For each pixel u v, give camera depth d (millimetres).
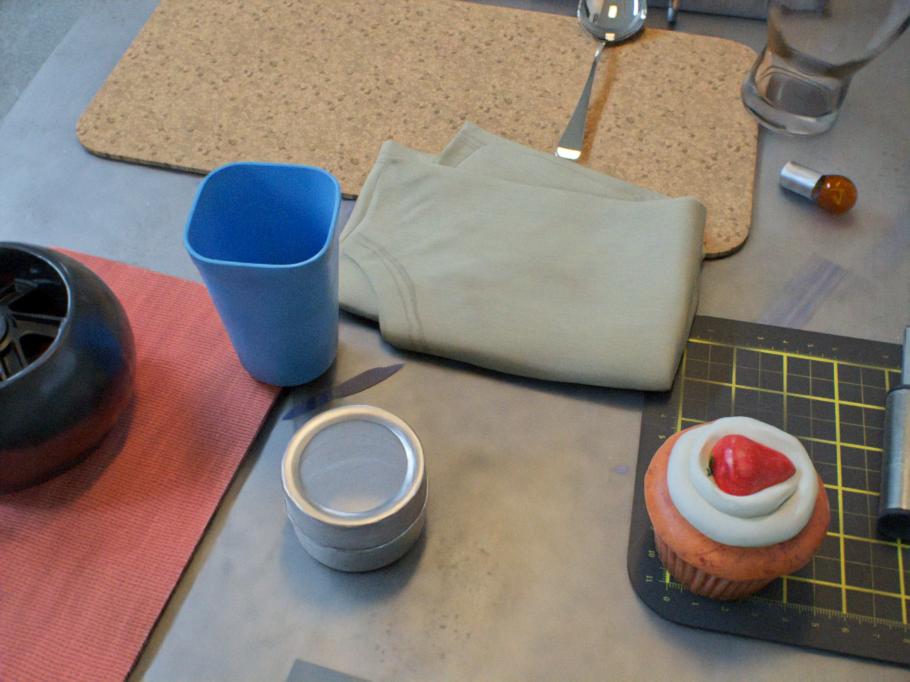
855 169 641
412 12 725
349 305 553
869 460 507
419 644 450
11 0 2262
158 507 484
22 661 438
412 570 472
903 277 586
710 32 725
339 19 719
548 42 706
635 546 477
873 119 670
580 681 441
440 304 543
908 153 651
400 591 465
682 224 557
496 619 458
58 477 493
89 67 690
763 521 415
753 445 422
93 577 462
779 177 620
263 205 499
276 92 669
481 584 468
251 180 488
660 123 657
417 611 460
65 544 471
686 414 522
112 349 480
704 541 422
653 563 471
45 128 652
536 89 675
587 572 472
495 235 577
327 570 471
